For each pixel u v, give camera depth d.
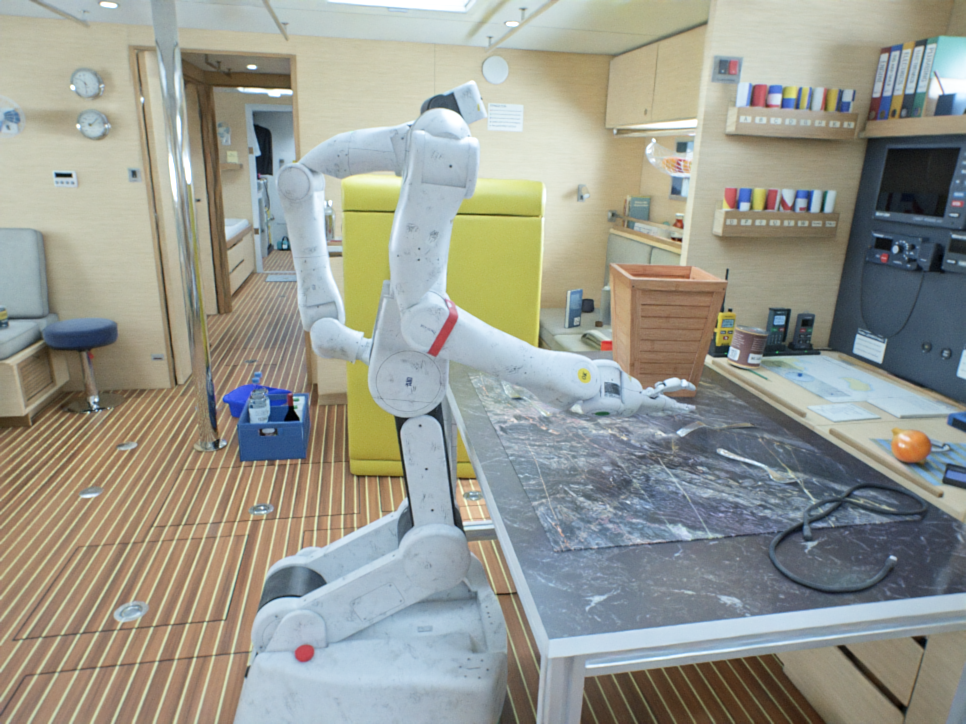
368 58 3.643
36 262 3.527
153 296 3.811
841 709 1.603
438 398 1.306
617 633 0.857
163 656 1.884
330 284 1.548
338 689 1.335
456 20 3.044
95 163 3.541
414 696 1.337
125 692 1.754
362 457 2.952
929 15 2.081
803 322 2.258
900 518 1.154
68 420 3.475
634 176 4.148
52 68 3.370
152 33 3.407
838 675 1.609
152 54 3.914
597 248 4.248
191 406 3.724
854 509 1.180
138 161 3.578
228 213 7.579
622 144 4.070
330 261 3.520
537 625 0.895
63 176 3.517
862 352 2.219
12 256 3.494
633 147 4.089
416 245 1.041
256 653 1.583
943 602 0.955
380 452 2.946
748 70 2.022
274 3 2.804
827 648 1.646
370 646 1.425
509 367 1.163
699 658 0.912
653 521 1.121
